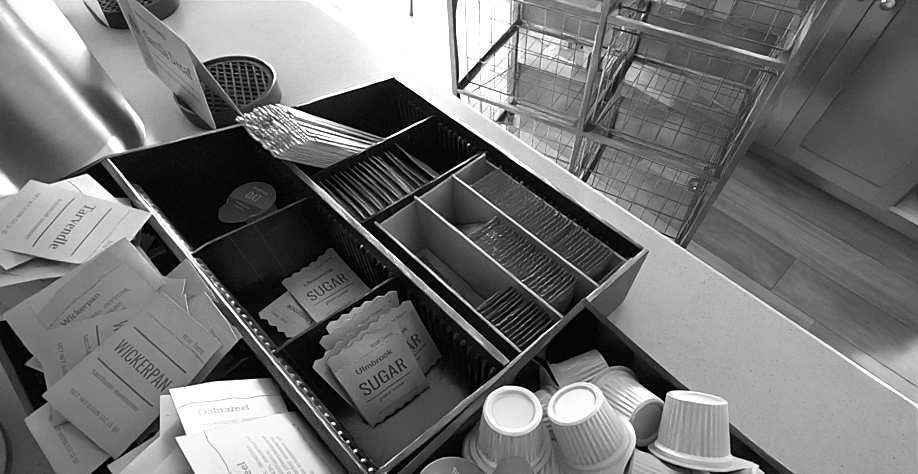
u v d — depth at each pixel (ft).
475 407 0.687
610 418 0.642
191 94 1.478
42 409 0.714
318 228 1.143
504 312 1.017
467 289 1.246
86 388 0.691
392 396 0.977
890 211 5.215
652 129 5.229
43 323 0.755
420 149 1.387
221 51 1.854
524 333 1.012
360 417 1.001
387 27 7.312
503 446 0.635
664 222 5.305
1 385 1.124
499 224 1.172
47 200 0.861
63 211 0.861
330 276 1.160
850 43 4.332
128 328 0.730
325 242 1.192
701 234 5.220
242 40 1.895
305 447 0.687
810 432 1.093
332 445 0.688
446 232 1.147
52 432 0.695
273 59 1.831
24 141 1.190
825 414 1.116
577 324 0.827
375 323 0.915
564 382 0.781
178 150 1.087
